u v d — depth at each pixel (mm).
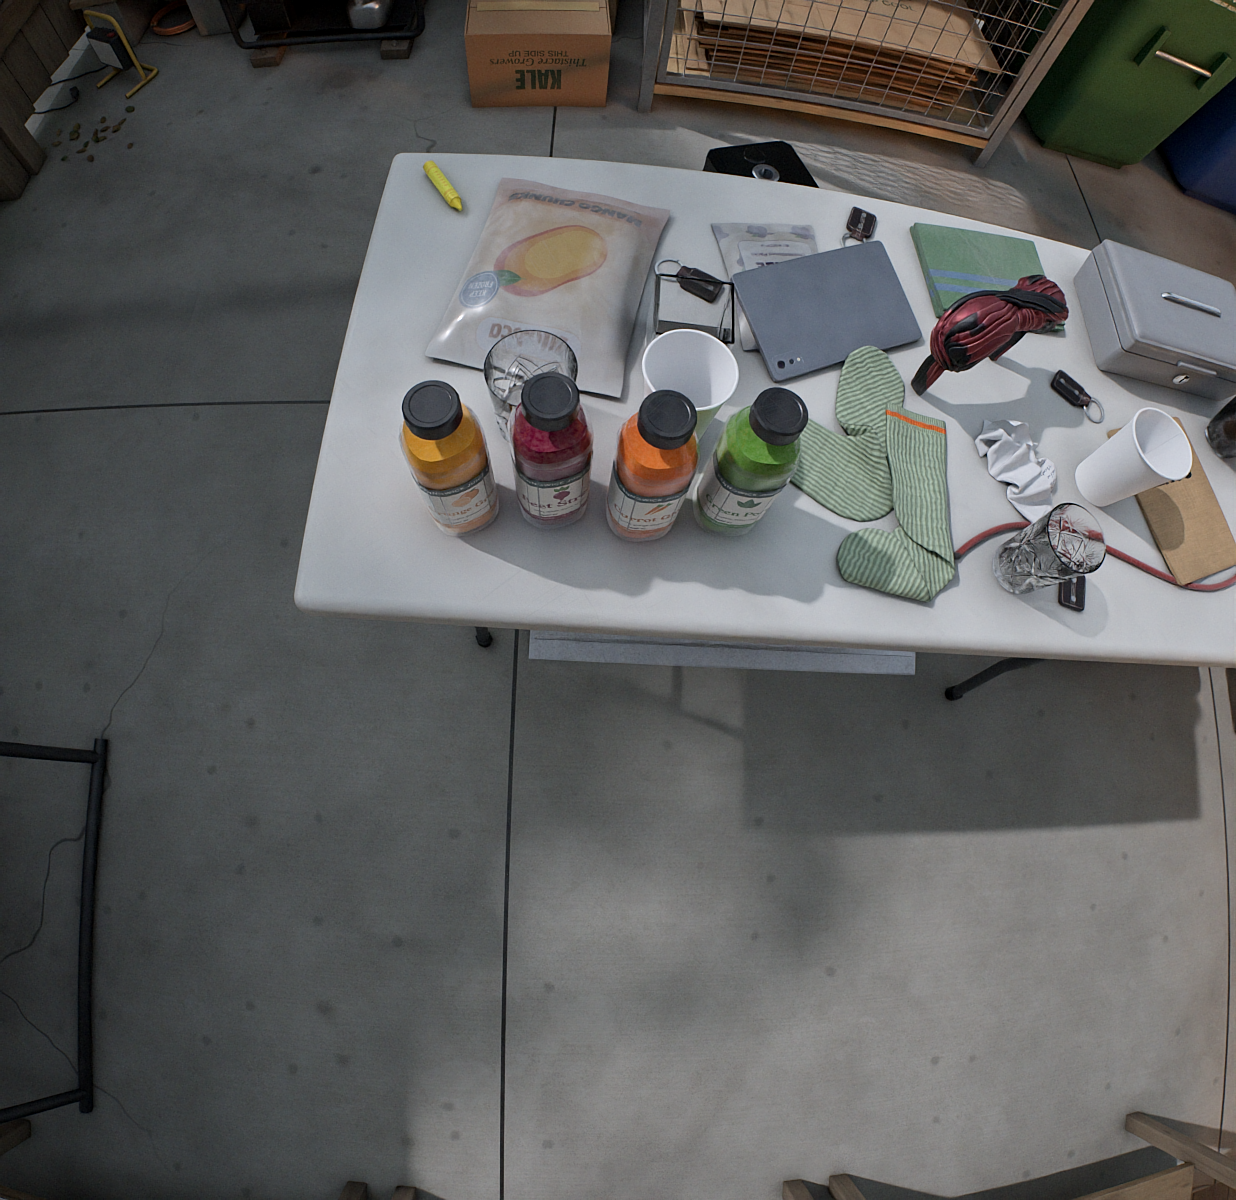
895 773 1343
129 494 1376
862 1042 1207
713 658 1373
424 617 618
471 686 1330
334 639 1333
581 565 629
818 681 1379
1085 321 754
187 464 1402
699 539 643
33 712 1245
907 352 716
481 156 748
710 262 726
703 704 1352
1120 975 1261
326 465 637
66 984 1119
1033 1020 1230
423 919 1217
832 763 1340
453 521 585
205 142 1646
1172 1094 1194
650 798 1302
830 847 1299
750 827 1300
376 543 621
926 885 1291
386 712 1306
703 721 1344
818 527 655
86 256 1529
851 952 1251
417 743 1297
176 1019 1127
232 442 1421
